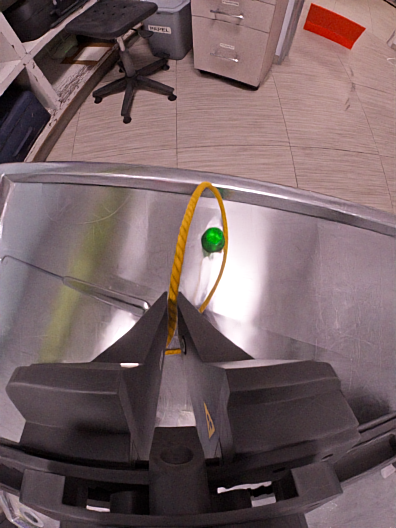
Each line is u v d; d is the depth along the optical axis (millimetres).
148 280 251
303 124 1218
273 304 247
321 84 1255
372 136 1212
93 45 1141
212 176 246
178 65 1278
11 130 873
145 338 82
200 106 1237
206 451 76
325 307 245
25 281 254
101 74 1247
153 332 86
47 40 710
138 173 248
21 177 260
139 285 250
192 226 257
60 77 1117
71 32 700
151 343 79
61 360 244
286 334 243
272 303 247
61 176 255
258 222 257
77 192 264
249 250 253
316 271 250
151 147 1212
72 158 1217
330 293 247
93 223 260
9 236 260
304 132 1212
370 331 241
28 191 267
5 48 563
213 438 64
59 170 251
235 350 77
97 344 245
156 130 1223
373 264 250
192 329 89
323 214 251
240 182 245
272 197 245
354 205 241
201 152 1203
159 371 97
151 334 84
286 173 1186
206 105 1237
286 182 1181
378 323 242
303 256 252
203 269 252
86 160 1213
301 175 1184
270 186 244
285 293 248
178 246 116
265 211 258
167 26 1002
